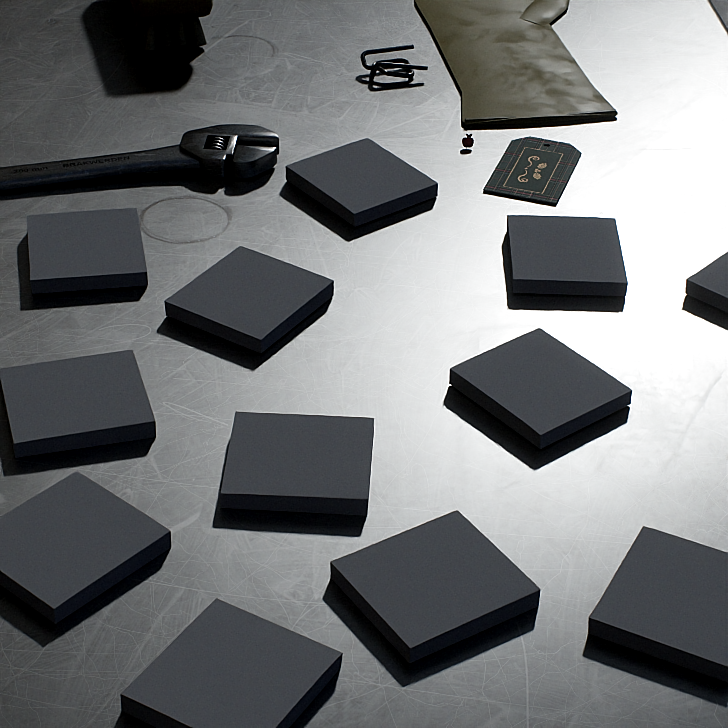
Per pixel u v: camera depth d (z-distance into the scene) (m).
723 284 1.105
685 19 1.453
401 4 1.462
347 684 0.833
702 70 1.377
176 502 0.937
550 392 1.007
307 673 0.823
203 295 1.079
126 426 0.972
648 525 0.933
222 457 0.969
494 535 0.923
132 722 0.810
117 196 1.195
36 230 1.134
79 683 0.829
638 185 1.227
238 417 0.982
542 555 0.911
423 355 1.053
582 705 0.826
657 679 0.841
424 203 1.199
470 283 1.119
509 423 0.996
